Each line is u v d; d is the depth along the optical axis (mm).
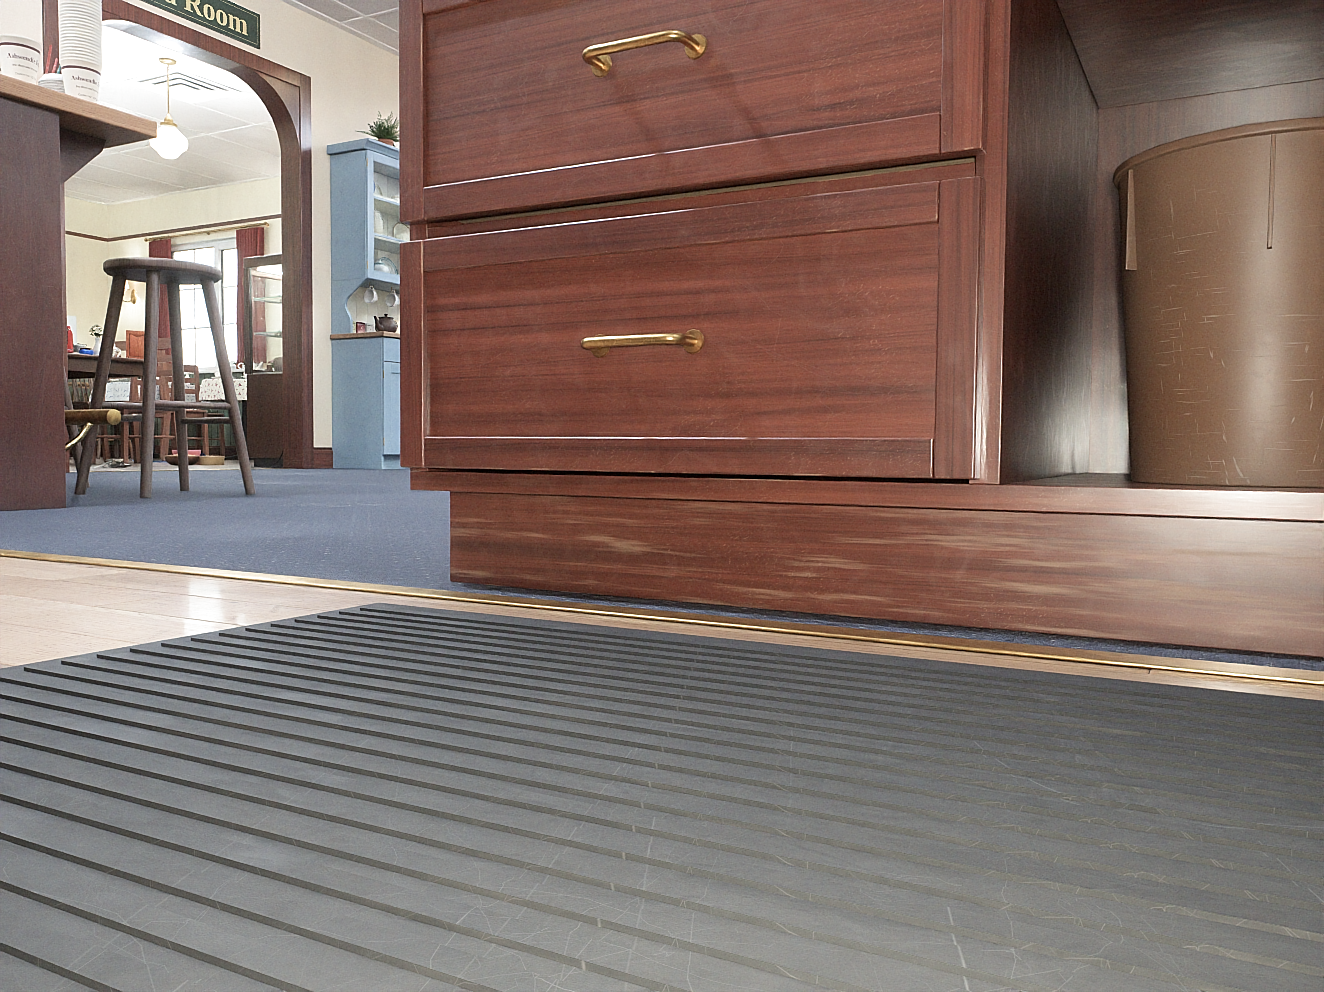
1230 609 779
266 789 428
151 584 1093
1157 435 863
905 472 832
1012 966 286
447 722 534
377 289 7071
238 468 6504
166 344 7920
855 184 863
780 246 882
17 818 392
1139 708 575
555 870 349
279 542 1577
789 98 873
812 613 936
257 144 9398
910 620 895
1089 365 1289
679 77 921
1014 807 417
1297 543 757
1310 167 769
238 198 10796
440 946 295
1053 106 990
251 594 1026
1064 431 1117
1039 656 742
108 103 8299
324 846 367
